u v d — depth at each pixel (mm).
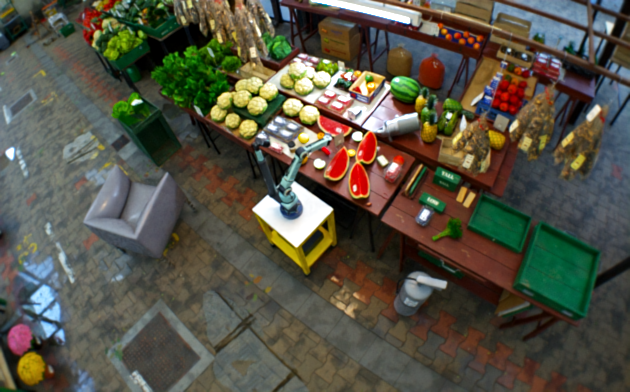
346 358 2154
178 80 3322
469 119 2385
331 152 2496
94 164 4110
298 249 2193
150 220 2556
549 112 1263
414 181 2218
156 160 3946
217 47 3705
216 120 3016
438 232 1938
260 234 3037
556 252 1578
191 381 2172
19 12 9476
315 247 2630
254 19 2549
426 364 1990
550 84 2551
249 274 2776
